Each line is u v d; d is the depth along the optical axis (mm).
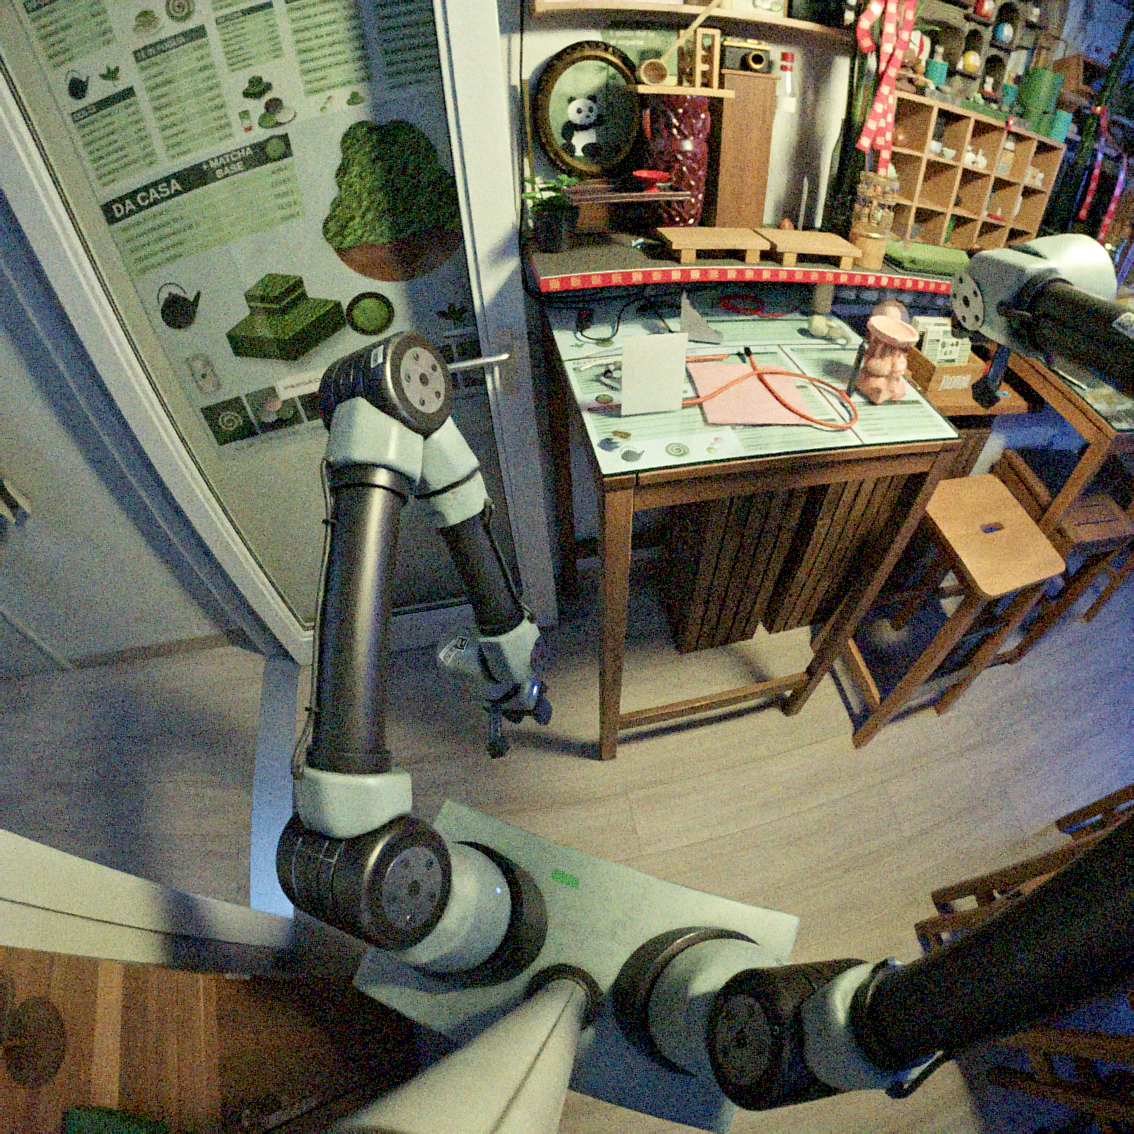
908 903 1153
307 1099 460
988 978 188
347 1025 707
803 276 824
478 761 1520
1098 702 1431
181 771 1469
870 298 1051
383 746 449
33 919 460
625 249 855
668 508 1682
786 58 668
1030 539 998
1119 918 139
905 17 494
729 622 1620
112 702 1623
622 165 848
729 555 1360
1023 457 1195
